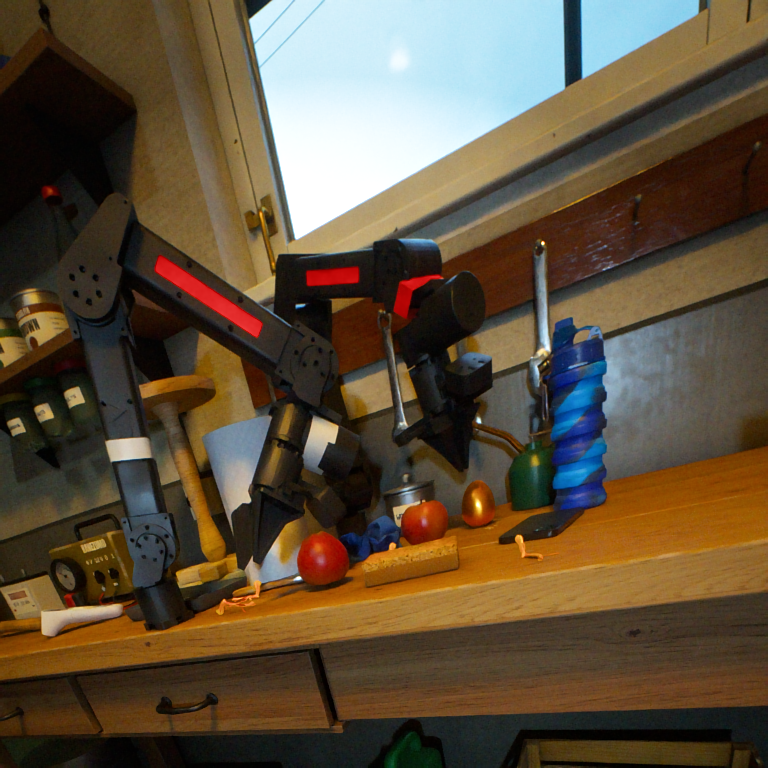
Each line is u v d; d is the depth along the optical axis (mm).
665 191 699
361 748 1462
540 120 804
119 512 1366
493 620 481
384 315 867
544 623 501
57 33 886
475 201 790
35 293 1010
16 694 938
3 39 921
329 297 719
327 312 802
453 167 869
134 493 604
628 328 796
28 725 978
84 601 1036
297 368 581
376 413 998
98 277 510
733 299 737
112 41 862
